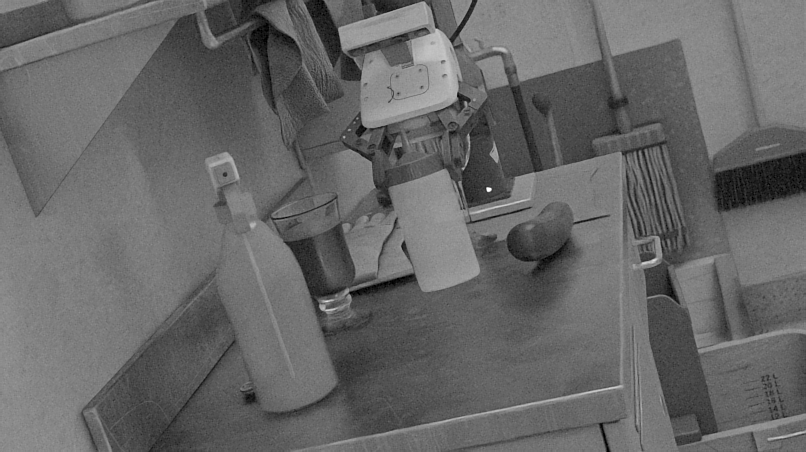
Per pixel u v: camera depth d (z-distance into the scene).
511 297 1.235
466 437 0.994
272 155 1.704
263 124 1.698
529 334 1.121
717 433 1.941
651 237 1.617
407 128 1.158
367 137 1.775
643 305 1.552
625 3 2.894
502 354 1.095
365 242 1.544
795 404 2.251
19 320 1.005
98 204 1.182
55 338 1.052
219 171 1.032
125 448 1.088
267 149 1.690
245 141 1.614
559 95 2.988
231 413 1.161
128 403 1.112
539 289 1.233
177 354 1.232
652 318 1.947
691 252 3.050
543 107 2.034
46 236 1.077
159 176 1.331
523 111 2.701
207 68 1.543
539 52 2.969
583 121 2.997
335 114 1.773
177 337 1.241
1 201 1.021
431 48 1.163
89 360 1.098
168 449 1.121
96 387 1.098
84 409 1.055
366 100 1.168
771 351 2.236
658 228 2.956
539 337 1.107
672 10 2.879
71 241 1.116
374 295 1.385
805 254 3.003
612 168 1.605
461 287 1.316
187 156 1.417
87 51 1.001
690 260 3.057
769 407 2.259
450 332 1.191
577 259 1.287
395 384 1.104
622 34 2.918
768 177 2.894
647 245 2.976
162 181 1.336
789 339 2.224
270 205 1.649
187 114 1.447
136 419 1.119
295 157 1.800
